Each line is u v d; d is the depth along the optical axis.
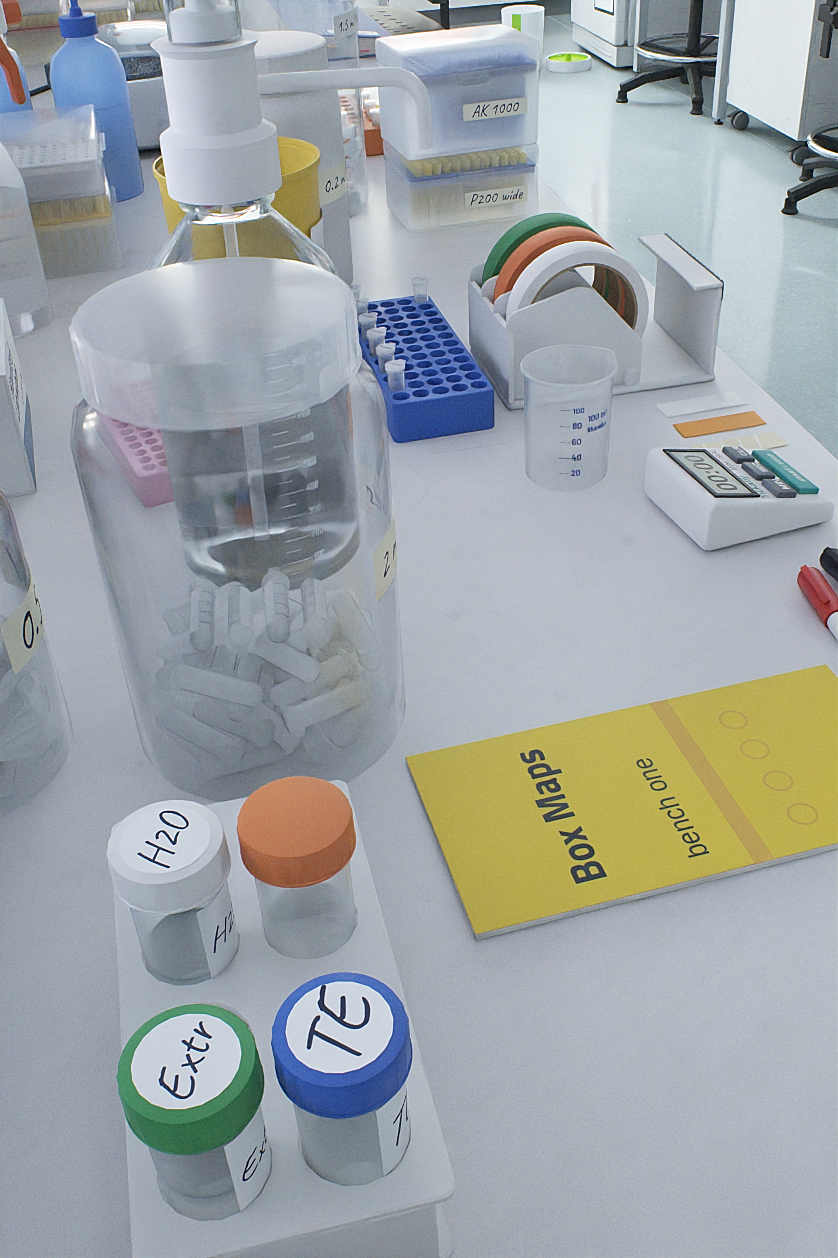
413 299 0.920
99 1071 0.435
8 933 0.487
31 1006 0.458
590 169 4.212
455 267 1.046
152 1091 0.293
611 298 0.856
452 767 0.547
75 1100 0.426
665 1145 0.404
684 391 0.842
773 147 4.337
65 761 0.567
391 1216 0.319
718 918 0.478
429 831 0.522
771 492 0.687
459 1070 0.429
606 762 0.545
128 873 0.350
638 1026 0.441
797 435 0.786
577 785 0.534
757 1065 0.426
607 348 0.822
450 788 0.536
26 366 0.921
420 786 0.538
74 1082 0.432
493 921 0.476
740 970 0.458
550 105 4.914
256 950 0.385
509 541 0.700
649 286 0.995
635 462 0.766
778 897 0.485
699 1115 0.412
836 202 3.843
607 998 0.451
